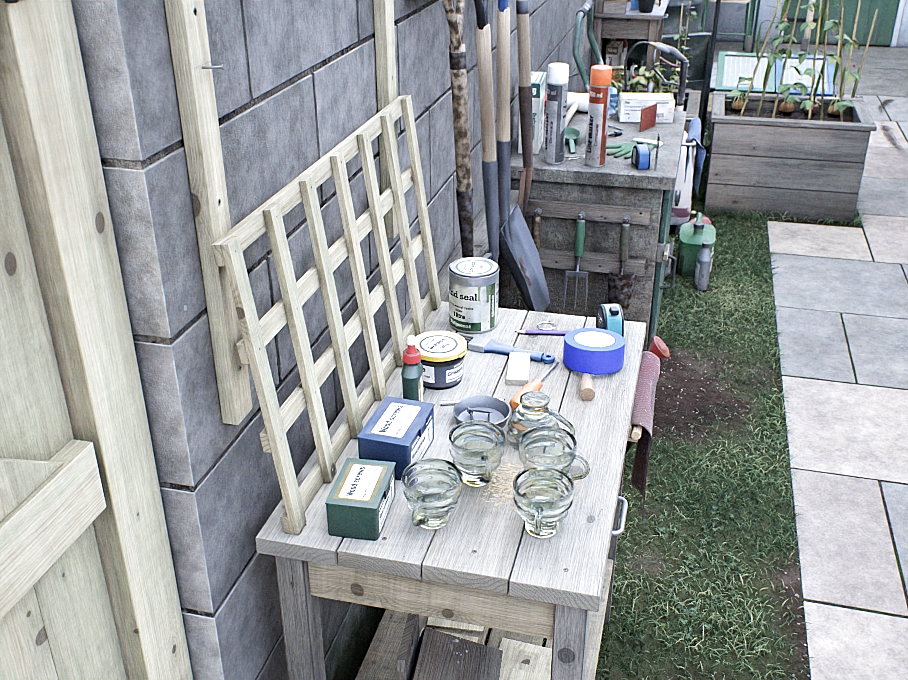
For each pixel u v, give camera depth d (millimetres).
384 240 1737
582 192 3021
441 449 1589
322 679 1570
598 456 1569
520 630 1388
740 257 4284
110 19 1013
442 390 1758
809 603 2372
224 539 1403
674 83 4498
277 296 1486
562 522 1419
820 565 2493
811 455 2935
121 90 1048
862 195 5028
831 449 2963
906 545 2565
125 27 1023
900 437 3021
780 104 4931
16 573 1020
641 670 2186
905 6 8299
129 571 1240
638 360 1855
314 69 1538
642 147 2964
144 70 1066
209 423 1313
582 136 3308
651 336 3216
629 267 3037
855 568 2483
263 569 1556
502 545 1373
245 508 1462
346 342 1565
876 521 2651
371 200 1690
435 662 1673
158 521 1298
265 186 1400
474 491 1486
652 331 3207
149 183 1100
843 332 3654
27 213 1017
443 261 2503
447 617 1413
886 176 5301
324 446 1479
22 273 1017
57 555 1086
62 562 1144
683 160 4386
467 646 1723
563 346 1907
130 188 1102
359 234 1653
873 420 3108
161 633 1342
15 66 941
